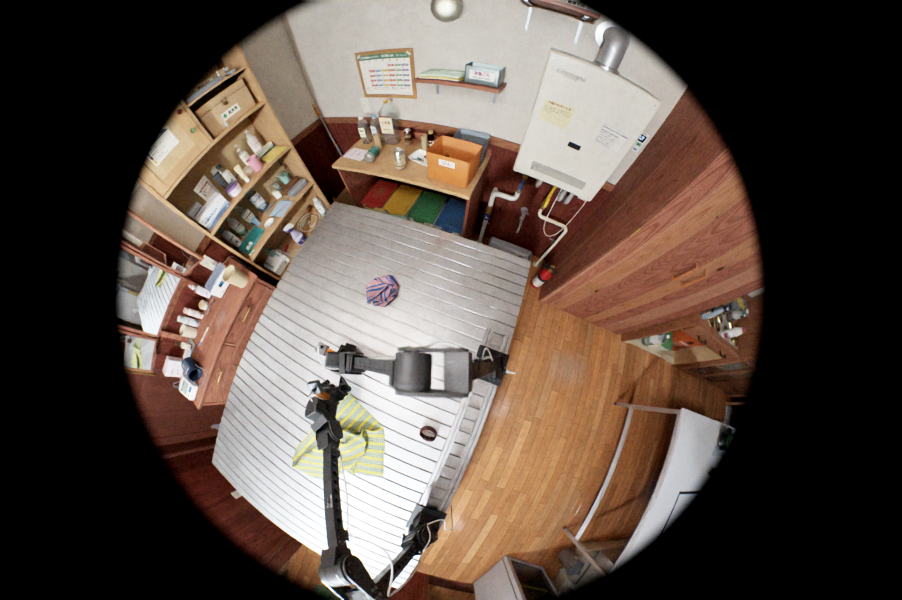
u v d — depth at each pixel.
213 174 0.666
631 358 1.476
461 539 1.001
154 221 0.460
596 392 1.395
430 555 0.937
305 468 0.616
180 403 0.793
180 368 0.709
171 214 0.548
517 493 1.142
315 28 0.514
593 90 0.429
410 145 1.162
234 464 0.601
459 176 0.937
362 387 0.792
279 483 0.600
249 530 0.574
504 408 1.389
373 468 0.664
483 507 1.111
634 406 1.125
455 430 0.706
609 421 1.296
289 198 1.144
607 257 0.874
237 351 0.954
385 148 1.157
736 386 0.873
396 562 0.283
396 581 0.434
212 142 0.479
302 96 0.951
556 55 0.381
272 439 0.679
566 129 0.622
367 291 0.930
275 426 0.703
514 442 1.295
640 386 1.378
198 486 0.574
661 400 1.302
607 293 1.117
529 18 0.367
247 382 0.766
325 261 0.997
